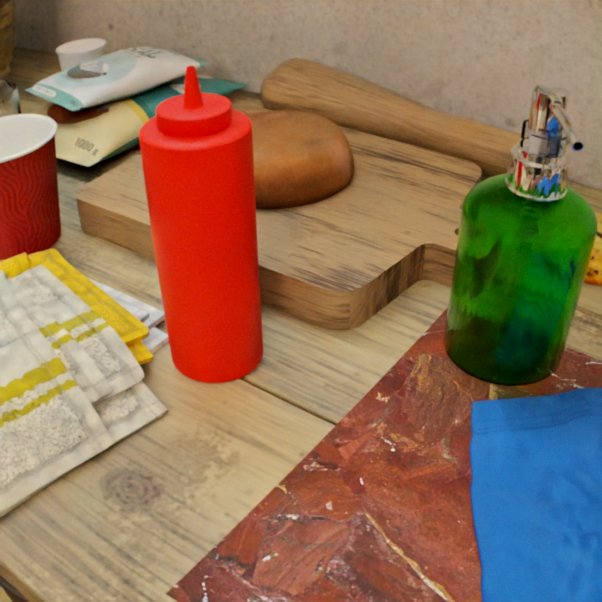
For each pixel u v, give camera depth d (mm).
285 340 460
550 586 310
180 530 343
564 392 419
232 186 351
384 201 537
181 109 340
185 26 810
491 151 606
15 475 348
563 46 575
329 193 537
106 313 445
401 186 556
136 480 368
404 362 442
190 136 335
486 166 616
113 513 350
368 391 422
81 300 432
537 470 369
